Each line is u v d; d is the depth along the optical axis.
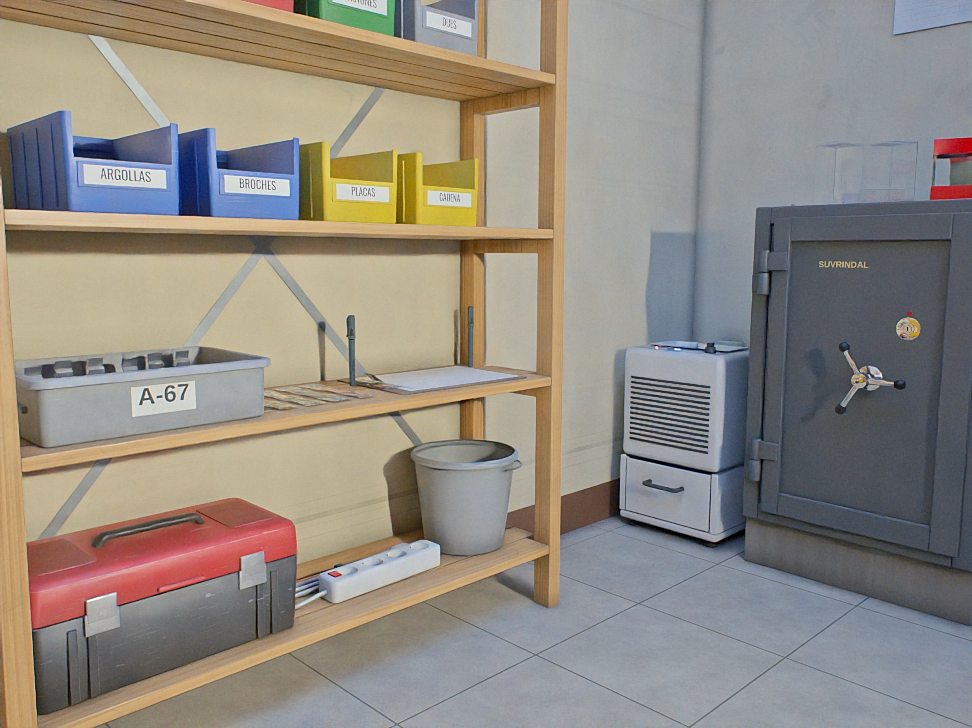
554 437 1.717
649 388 2.197
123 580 1.150
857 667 1.515
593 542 2.157
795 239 1.842
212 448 1.486
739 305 2.459
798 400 1.884
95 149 1.270
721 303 2.501
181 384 1.174
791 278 1.872
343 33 1.275
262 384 1.266
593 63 2.127
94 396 1.093
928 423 1.692
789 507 1.906
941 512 1.675
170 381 1.163
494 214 1.928
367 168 1.456
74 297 1.301
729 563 2.017
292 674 1.478
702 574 1.946
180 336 1.426
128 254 1.352
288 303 1.567
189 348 1.403
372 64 1.461
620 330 2.315
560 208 1.664
